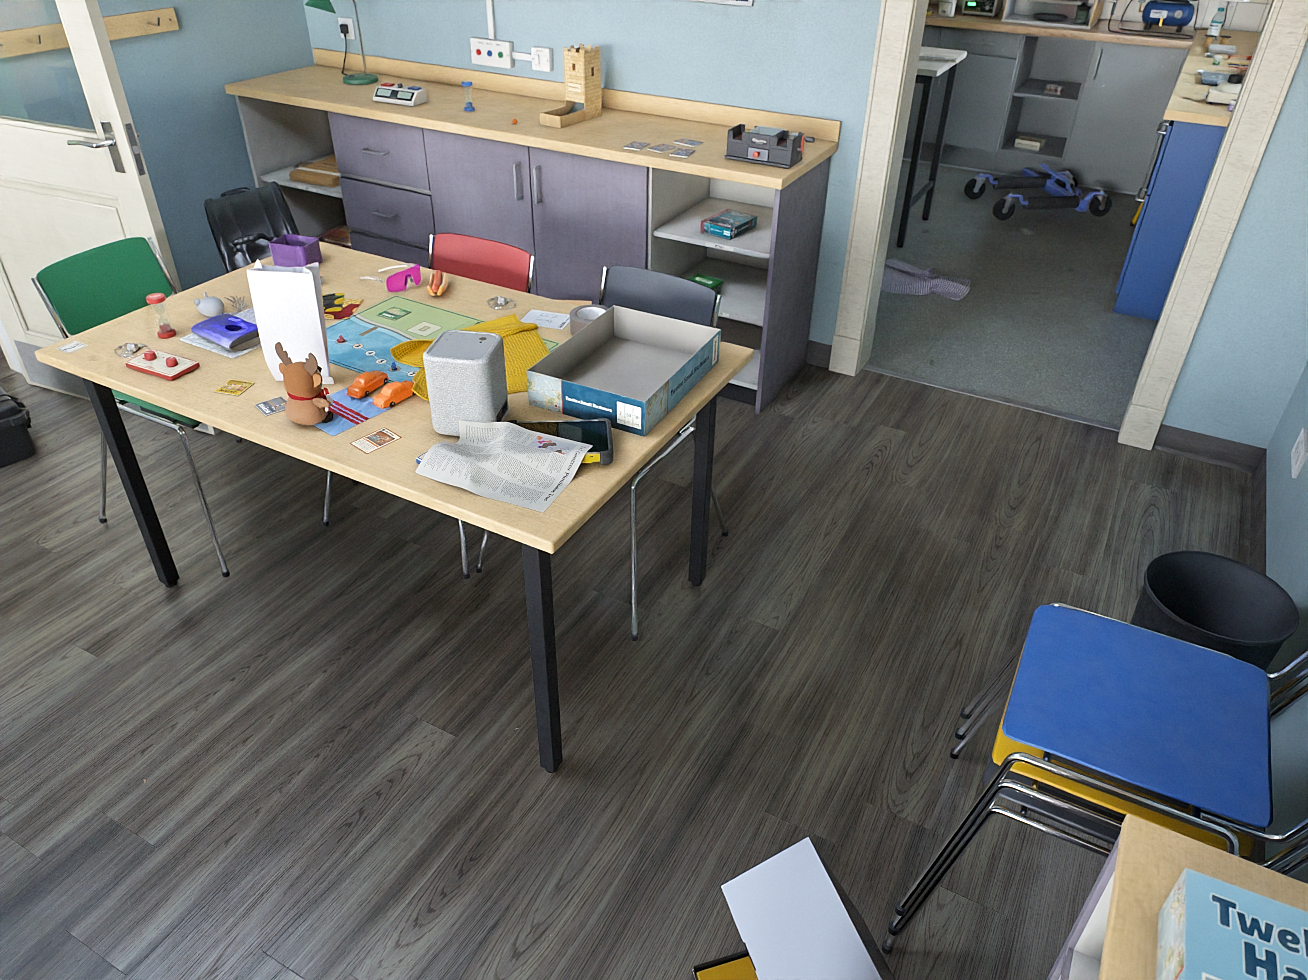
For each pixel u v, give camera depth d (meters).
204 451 3.252
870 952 1.386
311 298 1.981
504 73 3.901
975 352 3.985
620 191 3.309
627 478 1.856
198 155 3.985
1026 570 2.785
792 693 2.367
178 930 1.831
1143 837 1.052
